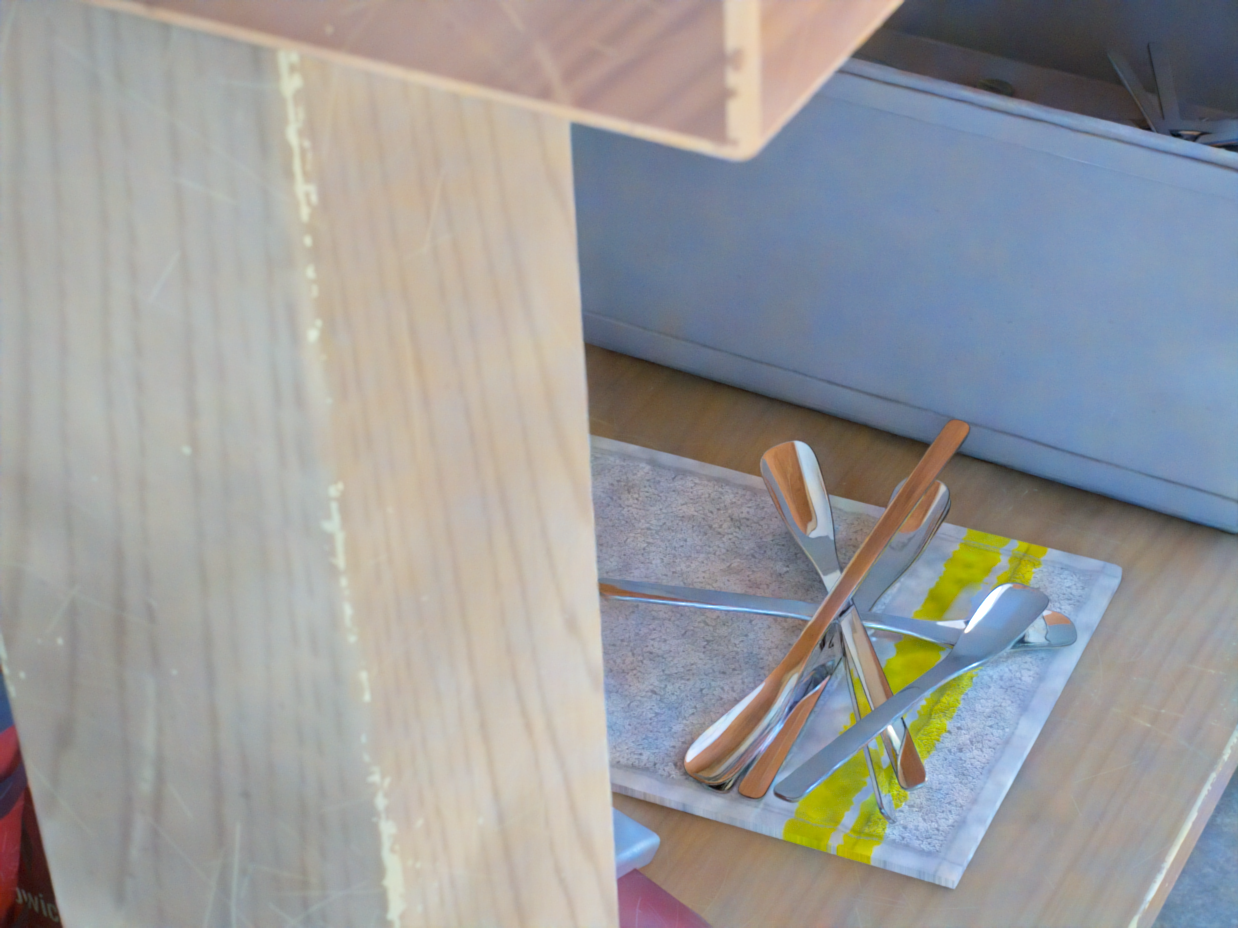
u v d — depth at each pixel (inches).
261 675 14.47
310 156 12.43
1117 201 41.98
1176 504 44.61
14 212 13.25
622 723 41.28
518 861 16.47
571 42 9.82
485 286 14.22
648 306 47.32
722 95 9.68
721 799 40.08
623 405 47.56
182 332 13.25
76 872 16.20
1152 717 41.70
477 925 16.20
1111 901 38.83
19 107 12.84
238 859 15.47
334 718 14.43
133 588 14.49
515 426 14.94
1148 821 40.03
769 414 47.39
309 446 13.33
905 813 39.88
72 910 16.44
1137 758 41.03
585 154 46.06
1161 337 43.02
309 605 14.00
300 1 10.22
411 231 13.40
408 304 13.57
